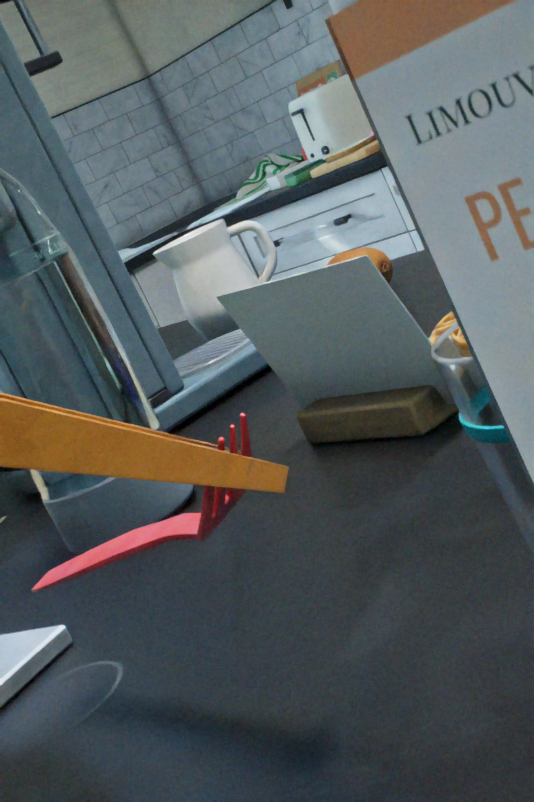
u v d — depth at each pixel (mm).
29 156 916
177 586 618
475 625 434
